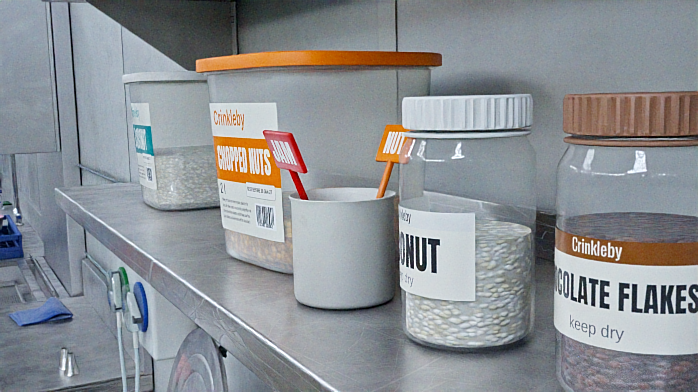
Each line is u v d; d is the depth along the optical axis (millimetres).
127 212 838
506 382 324
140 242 660
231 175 560
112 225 754
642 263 274
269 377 387
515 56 584
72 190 1057
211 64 547
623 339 280
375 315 426
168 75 802
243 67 511
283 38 967
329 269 432
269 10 1000
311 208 432
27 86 2368
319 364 351
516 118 352
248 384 1194
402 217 373
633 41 484
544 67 557
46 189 2895
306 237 437
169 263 573
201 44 1102
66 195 1005
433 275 358
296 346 377
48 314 2235
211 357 1046
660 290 274
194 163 833
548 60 553
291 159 426
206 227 729
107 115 2022
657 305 275
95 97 2155
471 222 348
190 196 837
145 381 1771
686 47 451
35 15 2358
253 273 534
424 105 353
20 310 2347
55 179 2635
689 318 275
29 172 3969
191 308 505
